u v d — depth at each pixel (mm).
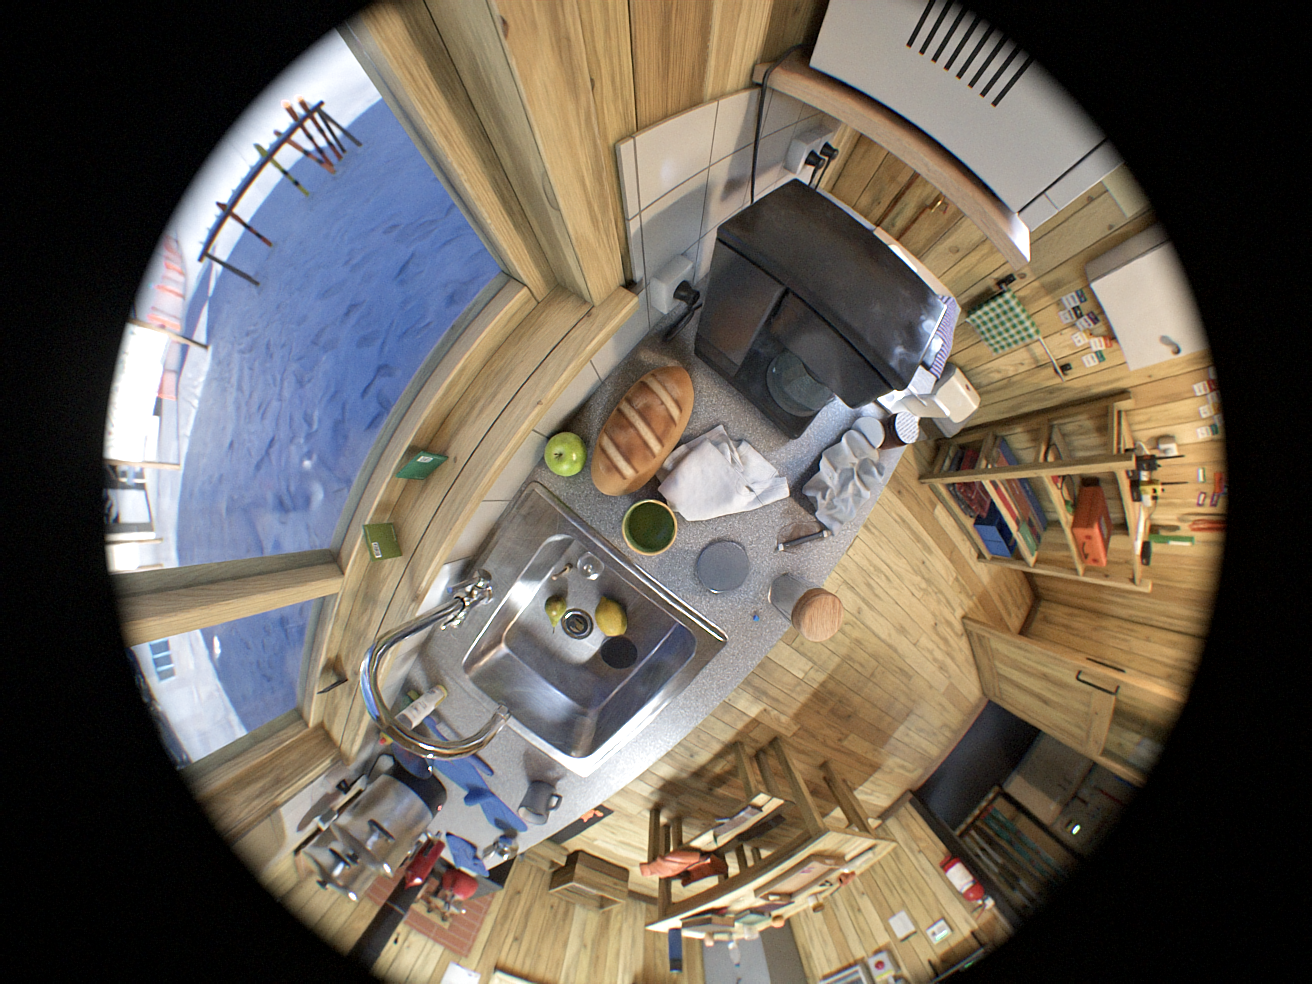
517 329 370
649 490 555
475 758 517
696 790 1398
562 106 113
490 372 368
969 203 153
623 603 715
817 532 554
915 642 1439
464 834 510
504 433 365
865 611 1447
